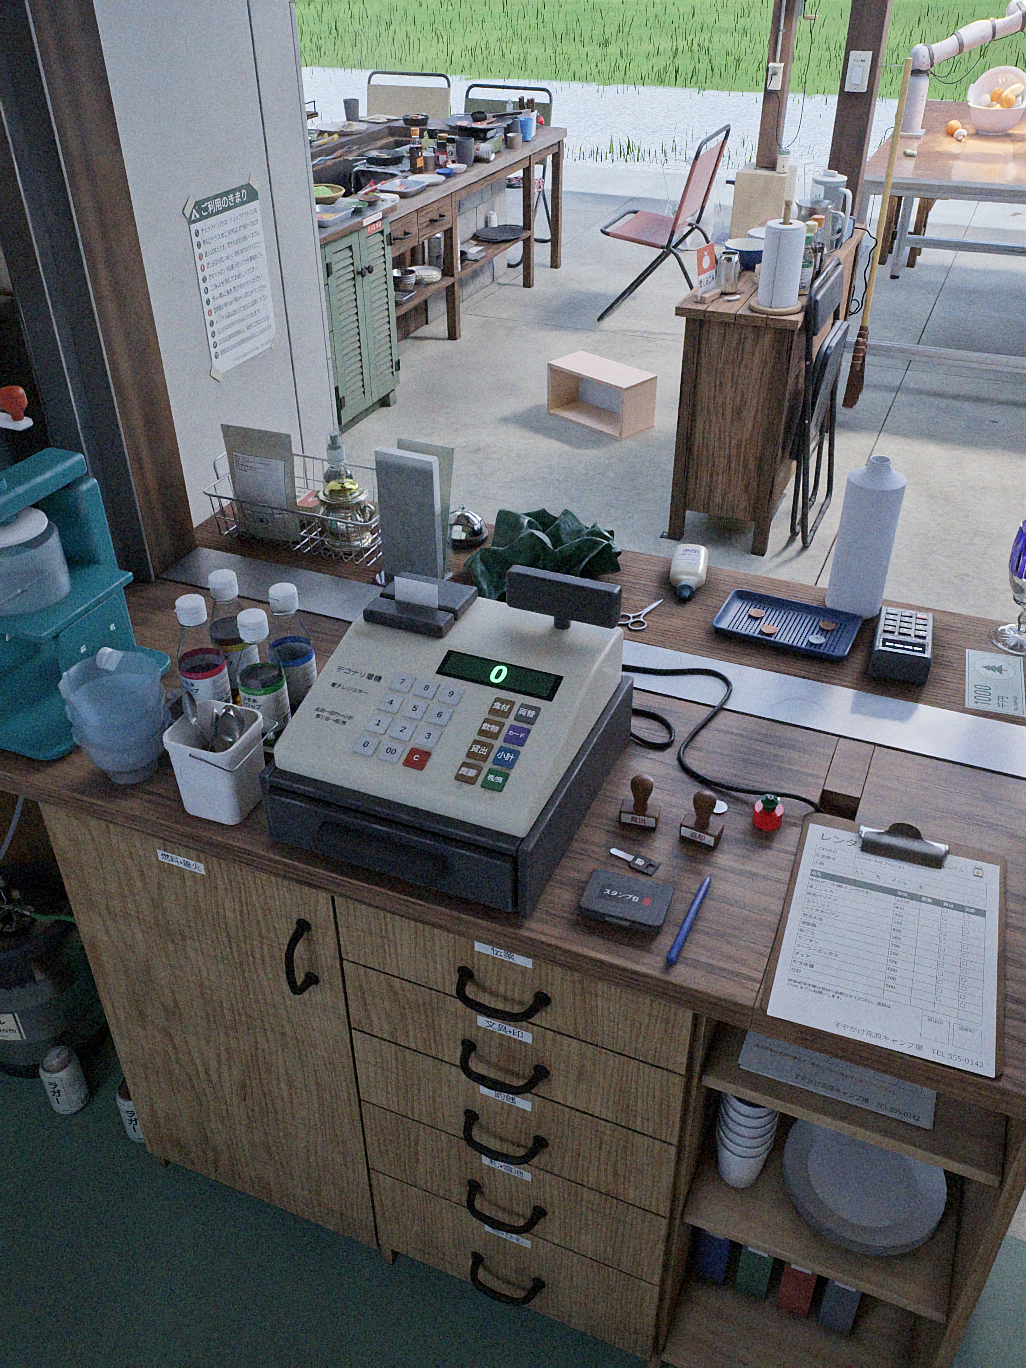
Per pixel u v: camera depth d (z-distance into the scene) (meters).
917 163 4.643
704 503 3.770
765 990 1.155
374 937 1.363
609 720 1.372
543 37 15.440
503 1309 1.790
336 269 4.214
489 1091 1.439
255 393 2.248
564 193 8.162
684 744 1.479
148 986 1.637
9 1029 2.051
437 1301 1.800
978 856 1.313
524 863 1.191
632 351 5.430
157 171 1.870
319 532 1.978
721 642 1.686
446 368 5.251
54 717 1.515
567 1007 1.290
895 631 1.634
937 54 4.909
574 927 1.229
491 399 4.935
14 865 2.127
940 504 4.081
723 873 1.295
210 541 1.952
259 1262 1.852
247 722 1.372
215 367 2.113
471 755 1.237
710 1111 1.544
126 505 1.771
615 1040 1.287
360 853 1.228
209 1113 1.771
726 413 3.577
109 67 1.732
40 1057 2.103
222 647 1.495
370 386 4.624
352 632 1.379
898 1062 1.103
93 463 1.727
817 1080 1.302
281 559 1.899
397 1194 1.673
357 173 5.805
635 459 4.415
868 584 1.694
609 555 1.781
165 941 1.554
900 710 1.546
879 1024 1.121
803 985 1.160
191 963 1.558
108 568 1.517
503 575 1.812
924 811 1.381
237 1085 1.689
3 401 1.281
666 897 1.242
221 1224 1.904
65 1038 2.107
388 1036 1.464
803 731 1.512
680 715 1.542
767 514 3.687
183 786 1.349
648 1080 1.302
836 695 1.575
